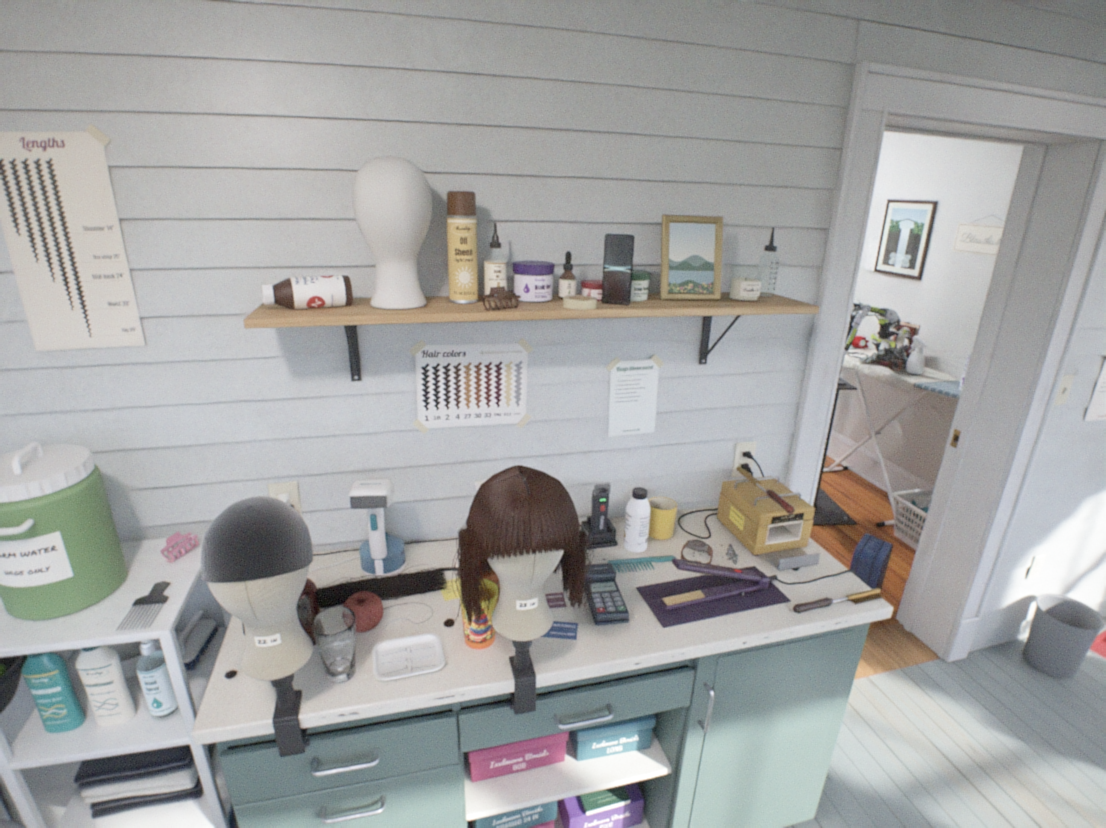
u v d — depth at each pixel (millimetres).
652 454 1713
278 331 1332
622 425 1645
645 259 1497
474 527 1001
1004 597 2433
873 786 1893
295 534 919
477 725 1216
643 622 1314
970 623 2373
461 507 1609
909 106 1520
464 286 1287
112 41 1069
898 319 3398
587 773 1456
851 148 1506
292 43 1149
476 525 992
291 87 1177
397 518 1569
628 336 1559
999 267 2103
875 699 2241
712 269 1424
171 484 1379
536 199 1380
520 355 1497
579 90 1325
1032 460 2124
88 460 1135
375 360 1415
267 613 905
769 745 1499
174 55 1102
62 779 1573
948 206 3326
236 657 1172
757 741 1480
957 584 2358
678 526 1706
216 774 1408
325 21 1155
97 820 1279
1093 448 2249
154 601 1162
